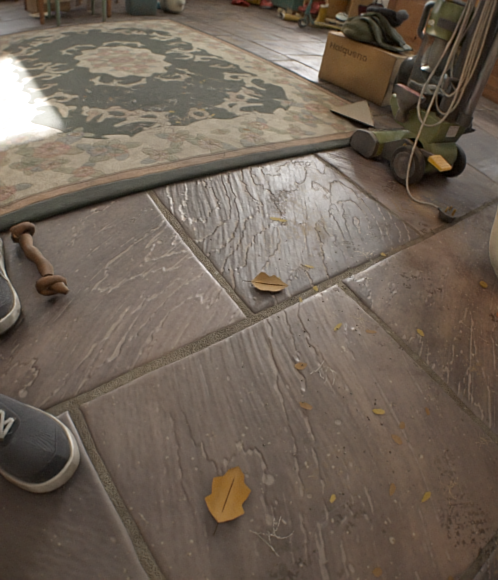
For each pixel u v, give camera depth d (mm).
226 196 1006
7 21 2550
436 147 1151
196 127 1258
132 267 775
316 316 757
